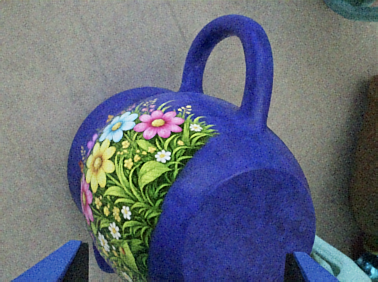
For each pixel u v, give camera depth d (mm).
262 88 199
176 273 176
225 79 301
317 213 361
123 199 189
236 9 292
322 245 289
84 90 267
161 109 210
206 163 178
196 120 196
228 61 299
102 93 271
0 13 240
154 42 276
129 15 266
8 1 240
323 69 330
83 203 223
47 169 269
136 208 183
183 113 202
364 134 331
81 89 266
